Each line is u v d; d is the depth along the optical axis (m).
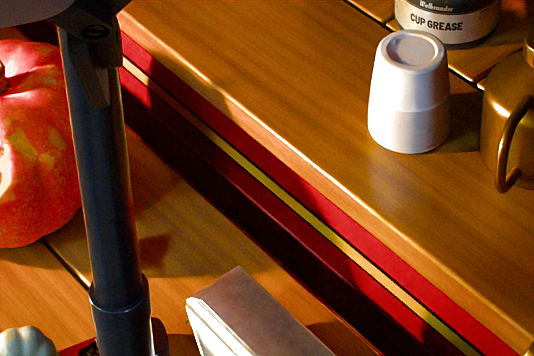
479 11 1.034
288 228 1.045
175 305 0.957
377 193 0.925
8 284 0.980
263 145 1.002
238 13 1.101
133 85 1.177
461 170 0.940
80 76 0.436
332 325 0.937
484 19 1.042
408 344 0.965
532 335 0.821
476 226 0.896
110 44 0.434
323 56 1.051
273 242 1.075
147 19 1.099
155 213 1.033
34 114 0.971
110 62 0.444
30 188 0.948
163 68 1.116
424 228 0.897
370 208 0.915
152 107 1.162
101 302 0.695
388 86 0.935
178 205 1.039
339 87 1.019
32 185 0.949
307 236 1.025
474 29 1.042
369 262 0.964
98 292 0.692
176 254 0.997
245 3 1.112
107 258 0.673
